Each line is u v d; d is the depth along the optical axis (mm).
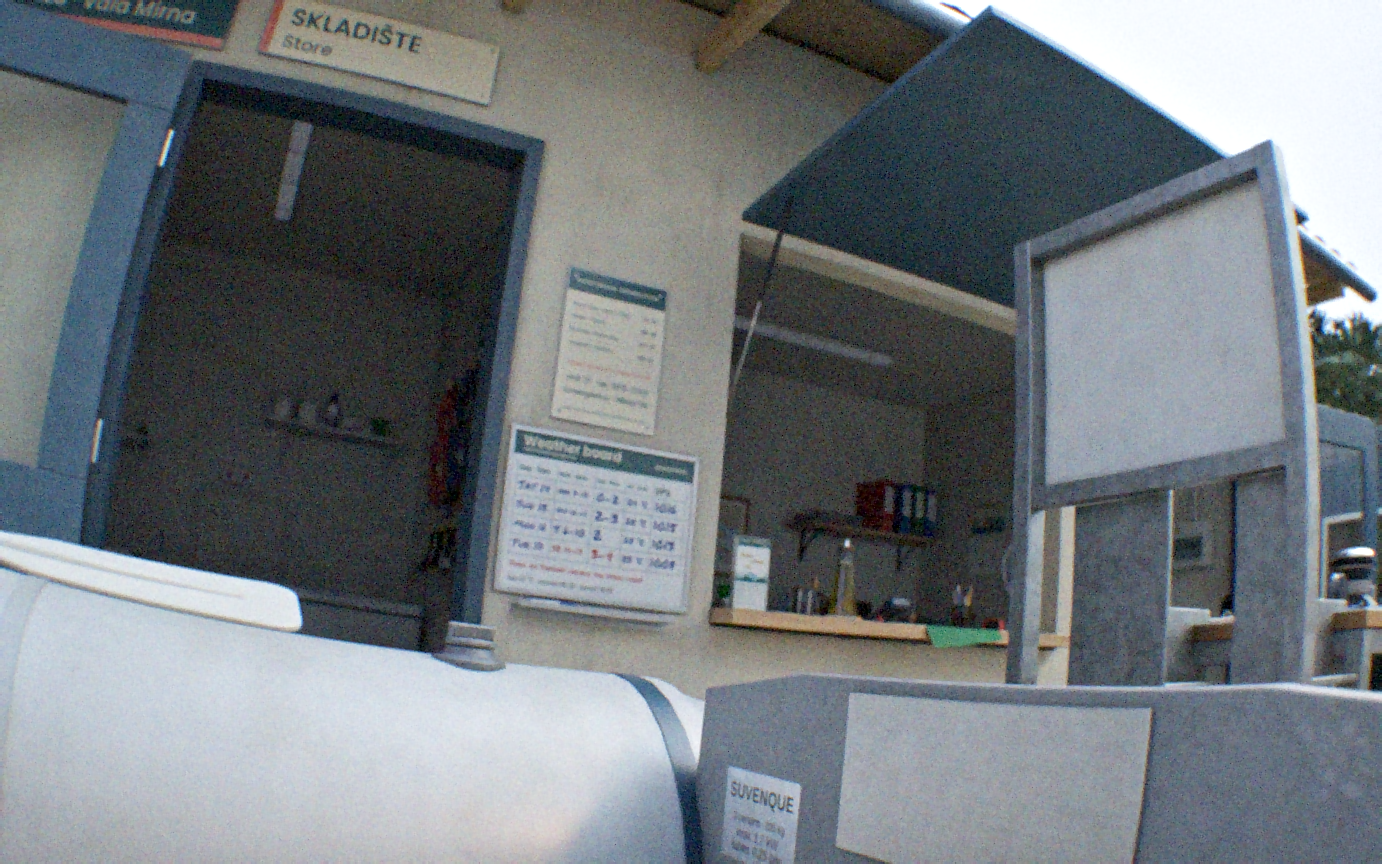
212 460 4618
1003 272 3170
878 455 6516
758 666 2799
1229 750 388
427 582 4554
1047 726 496
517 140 2694
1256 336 1279
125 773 601
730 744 797
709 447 2843
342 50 2502
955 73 2225
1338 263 3786
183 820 609
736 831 760
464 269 4906
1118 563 1460
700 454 2826
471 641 892
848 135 2506
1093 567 1507
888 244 3044
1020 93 2271
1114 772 445
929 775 571
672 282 2876
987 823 517
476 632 915
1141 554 1421
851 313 5071
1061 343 1663
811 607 2895
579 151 2807
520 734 806
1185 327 1411
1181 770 411
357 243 4641
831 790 662
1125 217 1519
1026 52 2120
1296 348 1171
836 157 2607
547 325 2677
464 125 2627
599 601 2604
